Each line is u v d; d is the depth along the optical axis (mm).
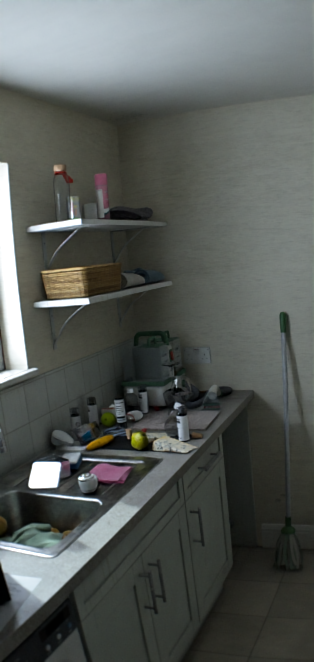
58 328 2405
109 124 2908
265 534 3041
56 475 1847
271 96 2663
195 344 3028
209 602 2281
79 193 2609
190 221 2942
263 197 2811
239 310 2930
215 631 2305
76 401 2496
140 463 2042
